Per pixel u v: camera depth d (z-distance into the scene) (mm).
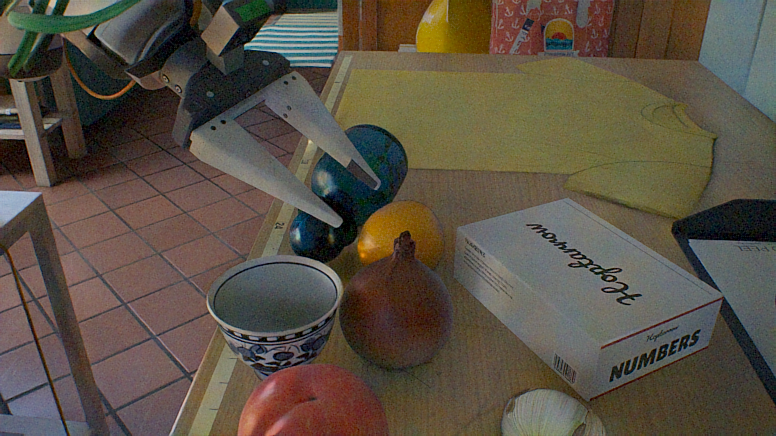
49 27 192
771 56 938
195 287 2049
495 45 1340
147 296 2002
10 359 1743
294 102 581
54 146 3014
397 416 433
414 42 2497
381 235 524
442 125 878
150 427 1544
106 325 1877
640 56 1529
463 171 764
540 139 839
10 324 1874
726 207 624
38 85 2890
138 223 2394
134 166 2826
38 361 1738
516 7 1286
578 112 928
